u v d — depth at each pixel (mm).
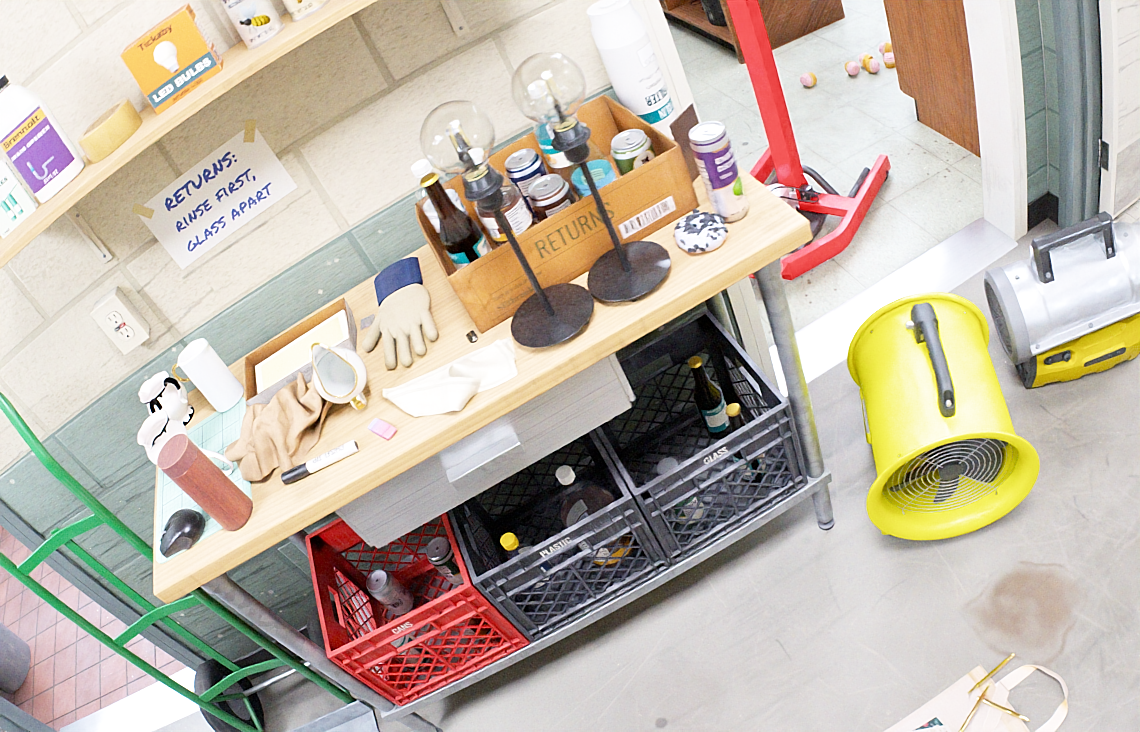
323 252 1427
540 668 1791
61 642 2424
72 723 2119
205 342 1317
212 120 1201
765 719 1515
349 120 1301
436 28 1262
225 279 1377
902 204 2422
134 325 1303
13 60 976
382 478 1131
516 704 1743
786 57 3336
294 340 1404
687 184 1221
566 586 1671
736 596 1746
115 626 2383
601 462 1822
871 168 2600
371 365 1282
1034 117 1889
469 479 1178
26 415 1342
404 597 1711
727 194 1156
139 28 1055
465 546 1480
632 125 1327
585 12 1338
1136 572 1358
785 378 1425
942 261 2188
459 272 1153
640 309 1140
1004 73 1758
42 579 2738
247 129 1235
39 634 2502
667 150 1235
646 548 1546
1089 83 1707
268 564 1817
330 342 1344
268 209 1336
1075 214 2011
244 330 1451
